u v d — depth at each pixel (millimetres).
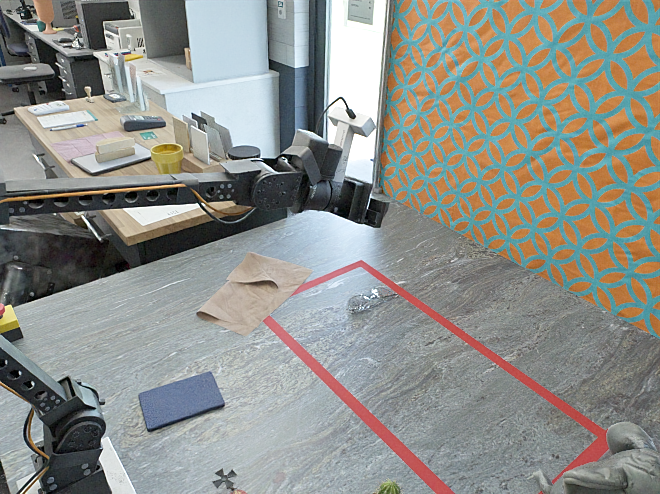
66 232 1900
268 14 3171
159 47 3450
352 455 953
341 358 1166
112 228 1662
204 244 1620
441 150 1615
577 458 961
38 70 4866
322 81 3141
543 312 1328
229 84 3093
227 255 1512
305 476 914
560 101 1269
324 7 2926
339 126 845
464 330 1259
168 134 2122
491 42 1368
